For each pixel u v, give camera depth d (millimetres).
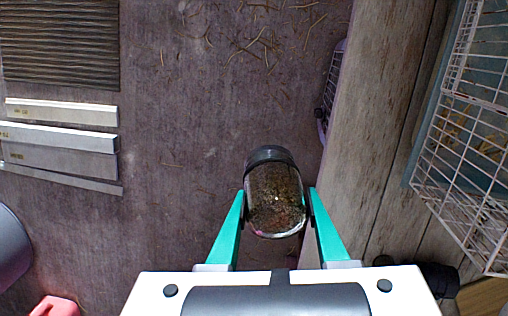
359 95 457
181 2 1152
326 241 158
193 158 1378
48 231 1610
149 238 1557
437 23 412
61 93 1322
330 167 501
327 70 1198
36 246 1660
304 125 1283
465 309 574
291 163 211
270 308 89
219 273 124
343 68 455
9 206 1578
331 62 1145
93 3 1169
